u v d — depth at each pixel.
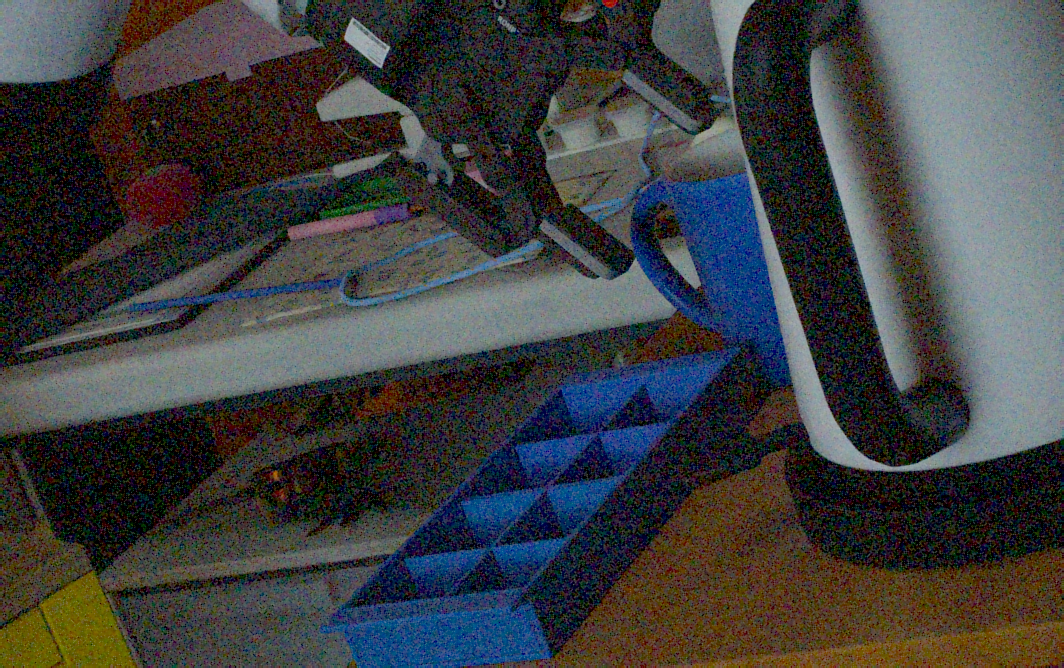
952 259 0.878
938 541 0.898
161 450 2.399
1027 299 0.878
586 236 1.121
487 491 1.080
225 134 2.178
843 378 0.833
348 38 1.115
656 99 1.078
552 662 0.947
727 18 0.904
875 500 0.925
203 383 1.779
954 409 0.879
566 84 1.997
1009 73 0.869
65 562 1.418
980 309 0.880
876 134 0.874
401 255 1.792
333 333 1.717
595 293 1.620
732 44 0.906
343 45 1.121
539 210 1.125
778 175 0.818
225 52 2.146
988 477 0.895
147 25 2.458
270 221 1.966
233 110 2.165
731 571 0.967
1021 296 0.878
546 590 0.954
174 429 2.413
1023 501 0.882
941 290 0.881
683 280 1.181
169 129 2.199
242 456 2.186
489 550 1.002
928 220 0.876
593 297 1.622
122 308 1.911
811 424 0.946
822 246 0.823
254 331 1.757
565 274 1.632
